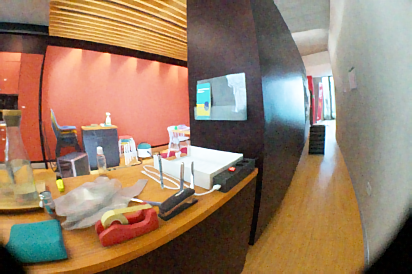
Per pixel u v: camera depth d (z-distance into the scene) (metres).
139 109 3.806
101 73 3.135
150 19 2.546
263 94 0.723
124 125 3.471
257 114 0.731
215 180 0.489
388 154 0.520
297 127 1.698
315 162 2.354
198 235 0.344
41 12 1.705
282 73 1.130
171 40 3.506
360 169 1.086
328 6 2.011
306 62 5.012
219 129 0.880
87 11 1.838
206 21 0.959
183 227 0.305
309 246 0.672
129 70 3.660
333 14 1.923
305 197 1.402
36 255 0.078
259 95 0.727
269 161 0.773
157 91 4.248
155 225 0.284
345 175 1.539
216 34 0.905
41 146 2.020
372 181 0.689
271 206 0.866
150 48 3.799
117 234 0.220
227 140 0.841
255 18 0.771
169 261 0.259
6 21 1.361
